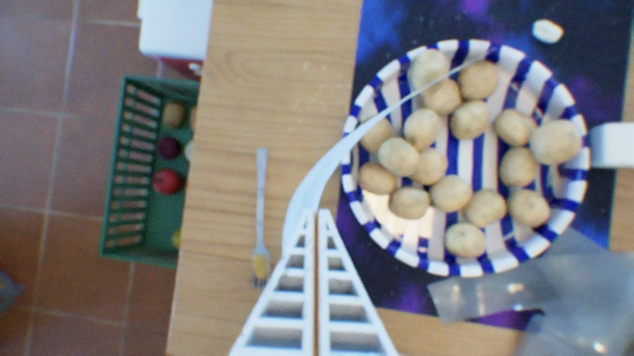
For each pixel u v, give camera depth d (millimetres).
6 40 1513
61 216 1456
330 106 598
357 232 585
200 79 1368
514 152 516
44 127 1479
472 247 507
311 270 163
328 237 179
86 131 1457
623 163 511
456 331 563
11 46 1509
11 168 1490
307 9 609
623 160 510
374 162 547
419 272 571
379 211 571
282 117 607
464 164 559
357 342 149
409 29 586
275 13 615
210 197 617
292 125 605
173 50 1118
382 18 592
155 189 1406
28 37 1502
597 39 553
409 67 550
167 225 1395
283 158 604
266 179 607
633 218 540
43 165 1474
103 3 1468
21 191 1481
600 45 552
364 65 593
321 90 600
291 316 159
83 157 1454
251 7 620
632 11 549
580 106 552
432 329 567
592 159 538
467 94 529
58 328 1441
